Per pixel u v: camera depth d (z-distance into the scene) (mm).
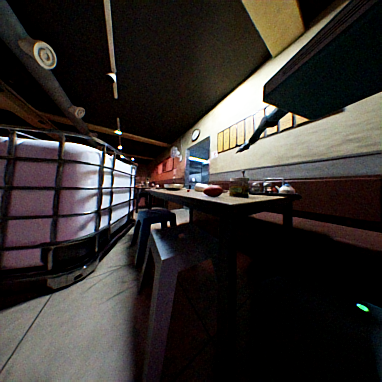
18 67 1343
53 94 1492
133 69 1340
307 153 899
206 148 3715
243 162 1384
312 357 243
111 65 1184
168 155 3865
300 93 298
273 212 1032
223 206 265
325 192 750
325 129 825
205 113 2117
